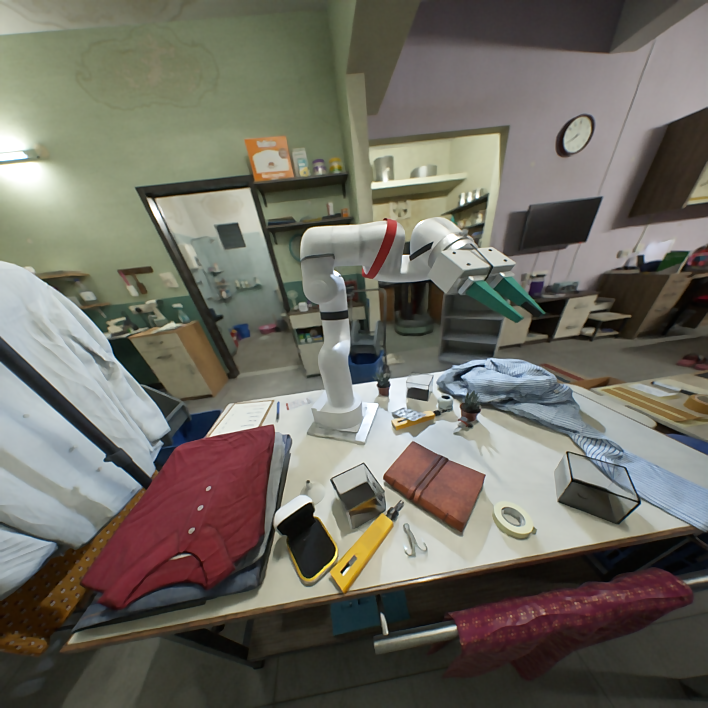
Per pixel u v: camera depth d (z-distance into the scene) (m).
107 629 0.319
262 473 0.430
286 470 0.530
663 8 1.379
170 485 0.452
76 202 1.734
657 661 0.606
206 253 4.064
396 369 2.405
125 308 2.164
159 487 0.447
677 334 2.384
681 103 1.838
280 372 2.697
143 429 0.693
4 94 1.432
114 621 0.320
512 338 2.448
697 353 1.995
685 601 0.339
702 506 0.367
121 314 2.023
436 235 0.371
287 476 0.523
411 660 0.654
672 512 0.365
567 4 1.502
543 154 1.910
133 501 0.779
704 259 2.165
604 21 1.560
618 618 0.333
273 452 0.525
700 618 0.663
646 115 1.852
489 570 0.332
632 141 1.933
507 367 0.646
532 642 0.329
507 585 0.674
